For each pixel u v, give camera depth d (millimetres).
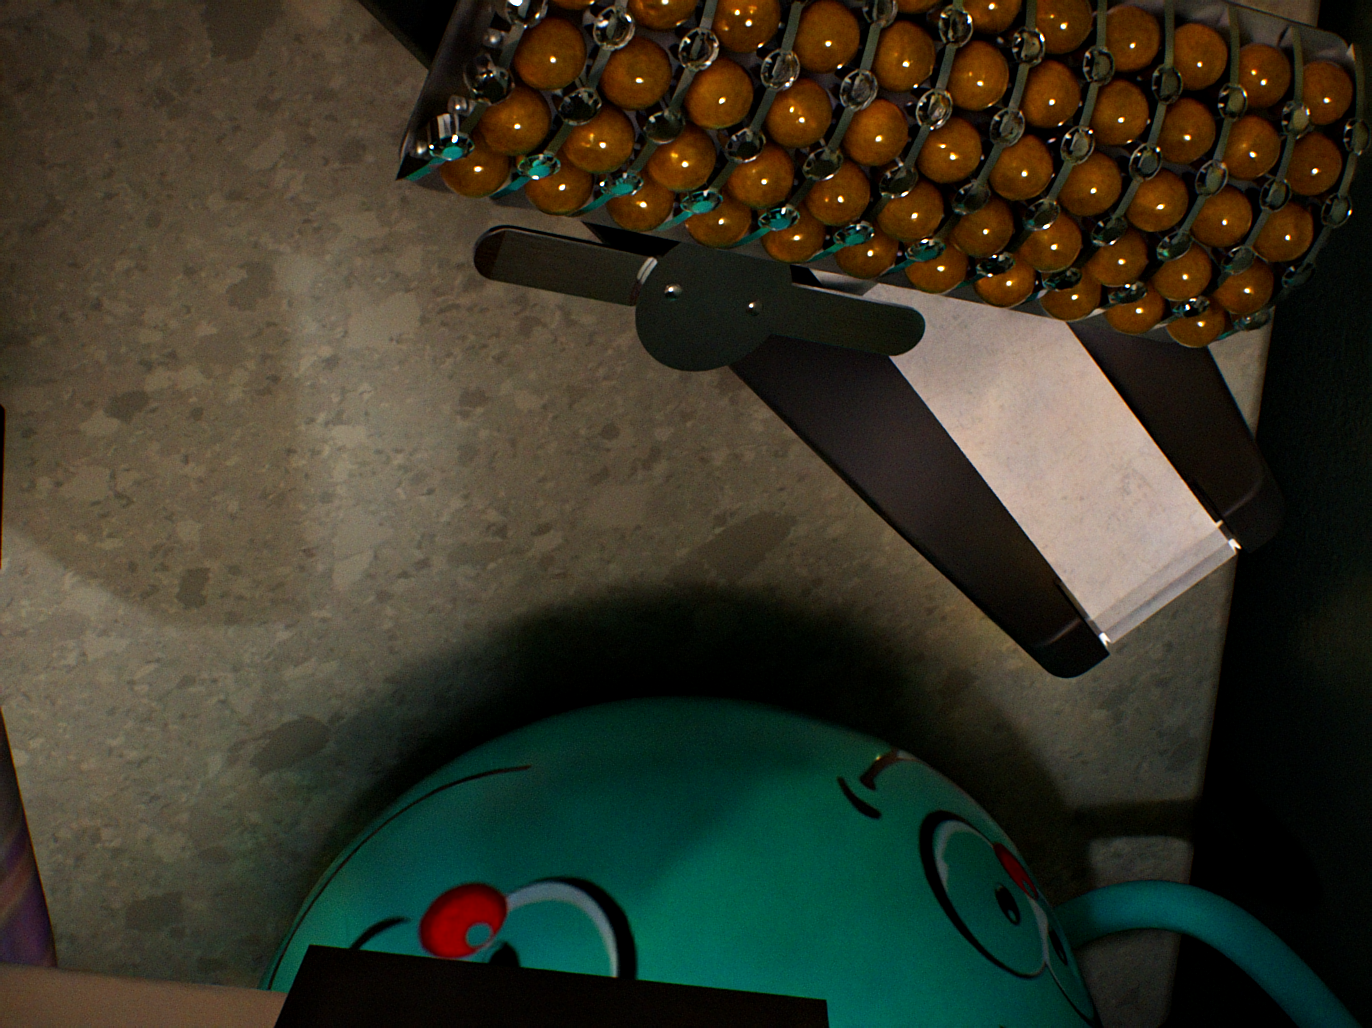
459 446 373
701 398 384
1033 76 270
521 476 381
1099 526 334
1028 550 342
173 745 389
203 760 393
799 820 358
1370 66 409
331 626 385
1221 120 283
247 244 340
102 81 319
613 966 341
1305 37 291
